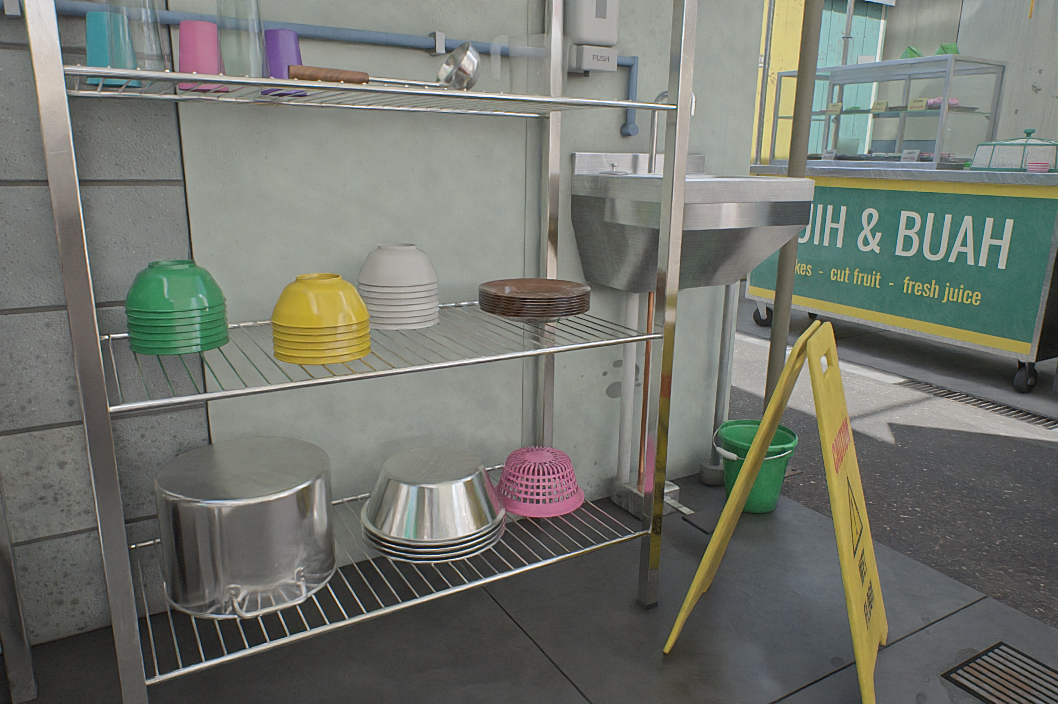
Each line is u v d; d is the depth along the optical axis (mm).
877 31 5840
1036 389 3068
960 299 3111
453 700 1262
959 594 1598
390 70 1473
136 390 1371
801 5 5312
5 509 1173
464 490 1373
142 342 1166
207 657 1358
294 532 1190
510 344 1760
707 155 1935
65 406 1318
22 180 1215
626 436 1911
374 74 1459
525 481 1535
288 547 1187
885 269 3387
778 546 1783
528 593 1574
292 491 1174
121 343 1340
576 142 1726
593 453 1968
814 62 1925
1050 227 2791
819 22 1902
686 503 1996
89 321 899
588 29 1567
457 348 1690
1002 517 1955
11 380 1268
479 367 1731
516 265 1719
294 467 1249
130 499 1409
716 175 1816
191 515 1133
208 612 1173
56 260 1262
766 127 5408
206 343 1192
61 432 1323
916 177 3182
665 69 1807
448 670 1335
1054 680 1333
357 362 1576
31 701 1243
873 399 2902
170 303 1151
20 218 1223
